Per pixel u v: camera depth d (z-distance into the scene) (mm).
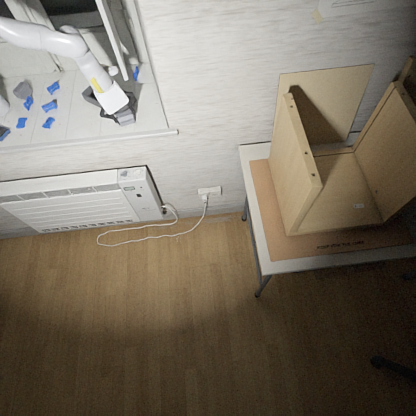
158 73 967
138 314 1663
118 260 1817
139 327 1631
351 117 1192
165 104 1086
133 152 1309
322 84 1063
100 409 1462
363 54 986
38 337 1630
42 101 1302
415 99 1115
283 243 1081
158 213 1640
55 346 1605
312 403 1435
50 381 1528
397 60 1022
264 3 807
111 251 1846
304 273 1729
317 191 795
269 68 995
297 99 1102
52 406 1477
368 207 1100
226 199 1796
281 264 1050
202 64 954
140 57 1372
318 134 1245
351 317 1607
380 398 1432
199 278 1743
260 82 1043
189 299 1689
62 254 1851
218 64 960
